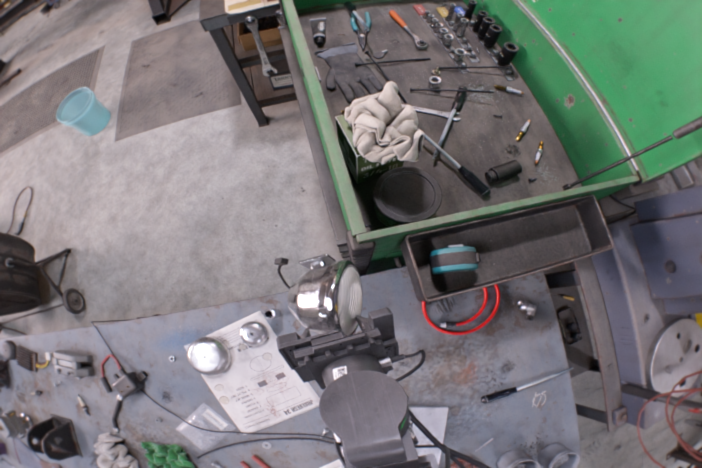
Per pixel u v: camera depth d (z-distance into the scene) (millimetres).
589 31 513
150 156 1809
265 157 1791
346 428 187
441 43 792
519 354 709
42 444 503
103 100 1936
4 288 1079
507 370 699
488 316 732
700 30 267
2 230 1714
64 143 1861
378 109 508
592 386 1477
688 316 603
